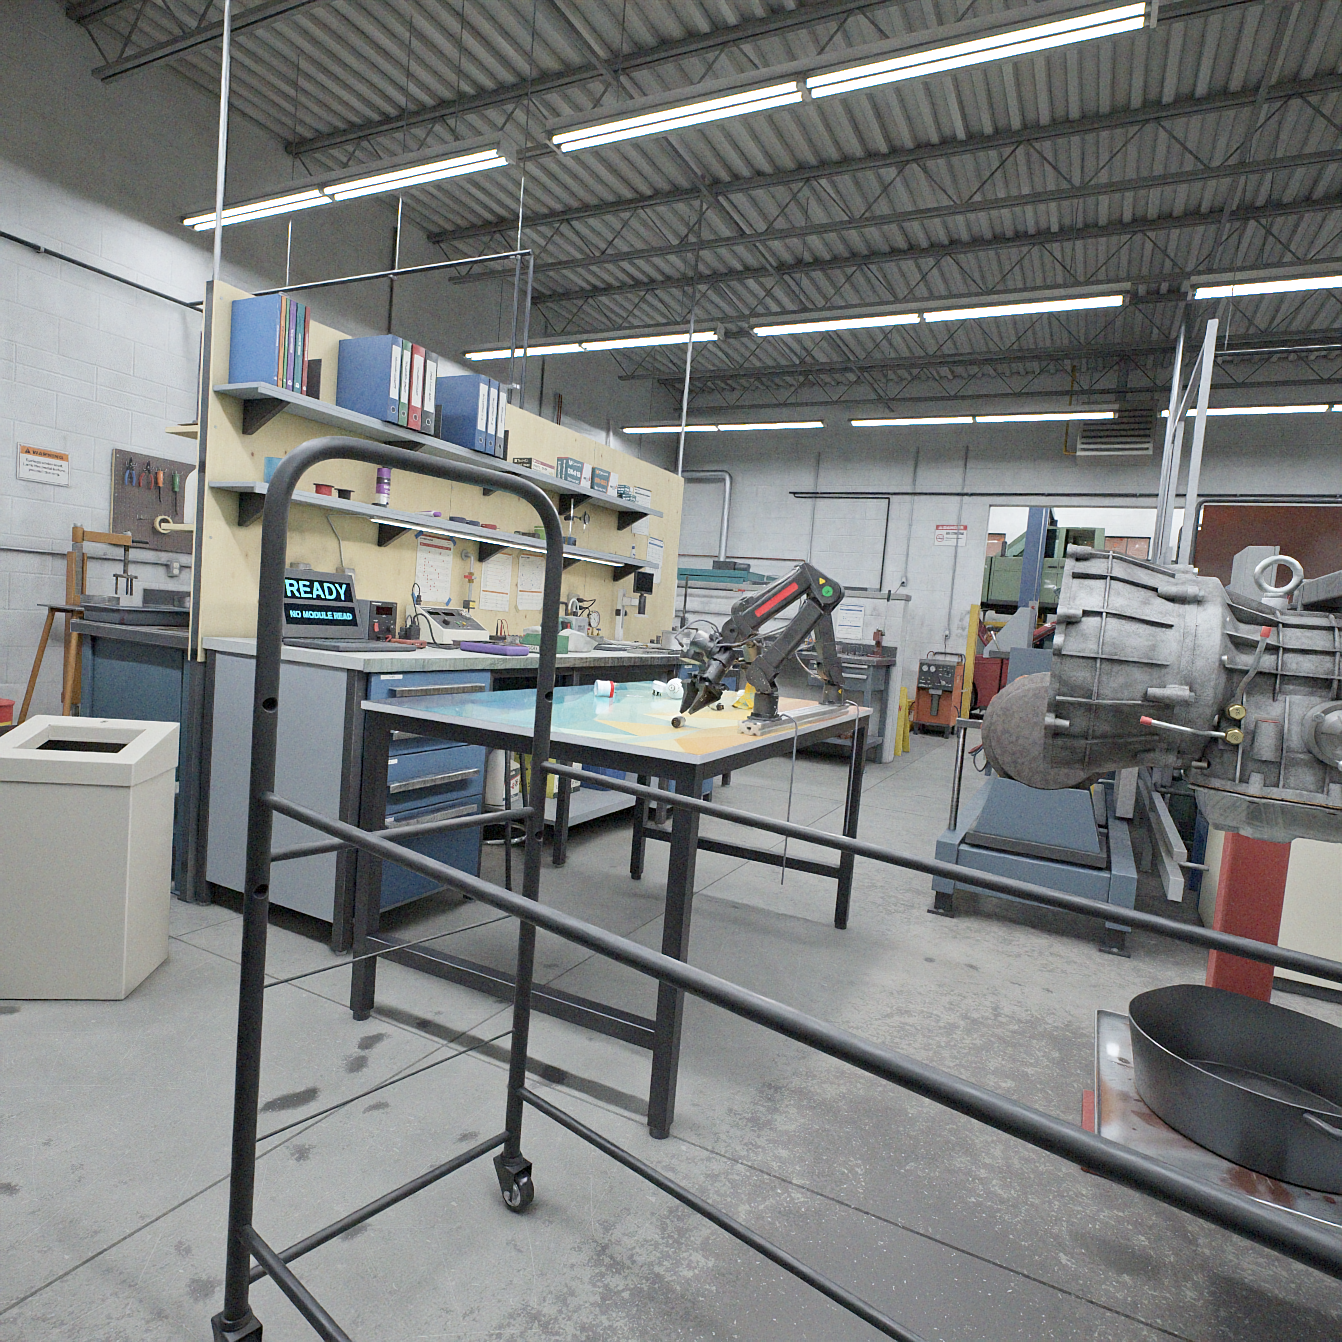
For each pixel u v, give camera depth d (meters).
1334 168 4.990
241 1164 1.096
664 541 5.429
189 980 2.222
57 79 4.492
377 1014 2.124
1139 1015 1.478
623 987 2.393
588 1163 1.618
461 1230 1.419
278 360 2.590
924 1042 2.214
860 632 7.075
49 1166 1.490
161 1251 1.323
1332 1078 1.409
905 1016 2.356
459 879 0.803
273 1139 1.612
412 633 2.960
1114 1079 1.431
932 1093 0.507
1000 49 2.965
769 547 10.668
